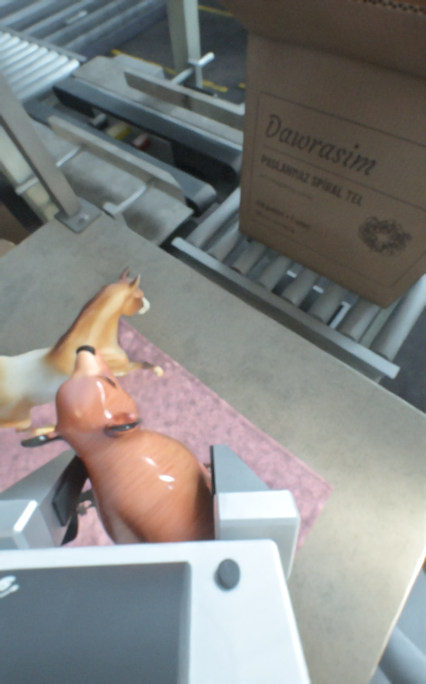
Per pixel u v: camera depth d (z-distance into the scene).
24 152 0.360
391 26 0.216
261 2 0.260
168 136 0.864
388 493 0.271
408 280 0.483
